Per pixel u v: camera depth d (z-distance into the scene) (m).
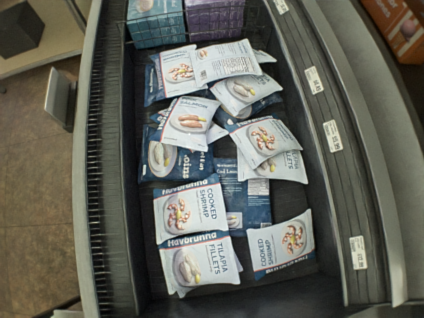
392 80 0.411
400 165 0.399
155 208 0.792
